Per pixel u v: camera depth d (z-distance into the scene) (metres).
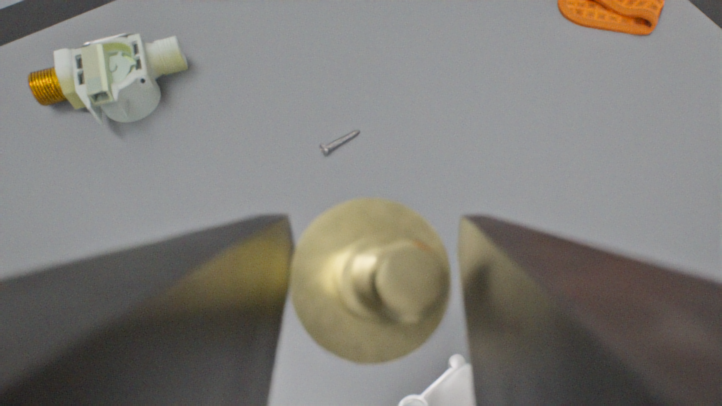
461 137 0.337
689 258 0.299
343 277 0.103
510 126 0.339
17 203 0.323
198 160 0.333
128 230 0.314
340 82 0.357
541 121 0.340
